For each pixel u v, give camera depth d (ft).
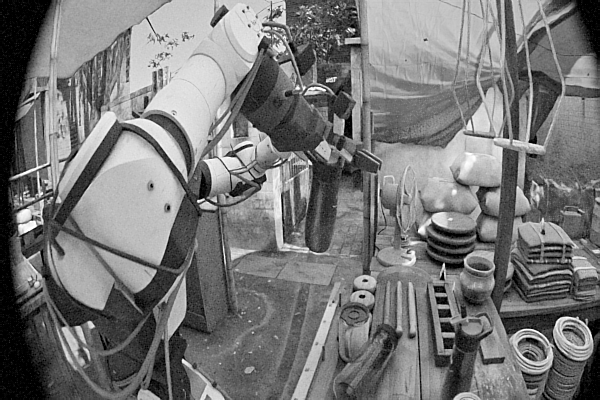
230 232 12.412
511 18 2.266
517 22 5.256
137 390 1.878
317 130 1.561
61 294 0.910
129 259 0.621
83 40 5.938
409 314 2.858
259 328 7.525
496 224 5.073
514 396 1.649
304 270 10.460
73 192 0.490
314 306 8.426
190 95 0.797
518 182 8.487
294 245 12.572
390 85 8.576
